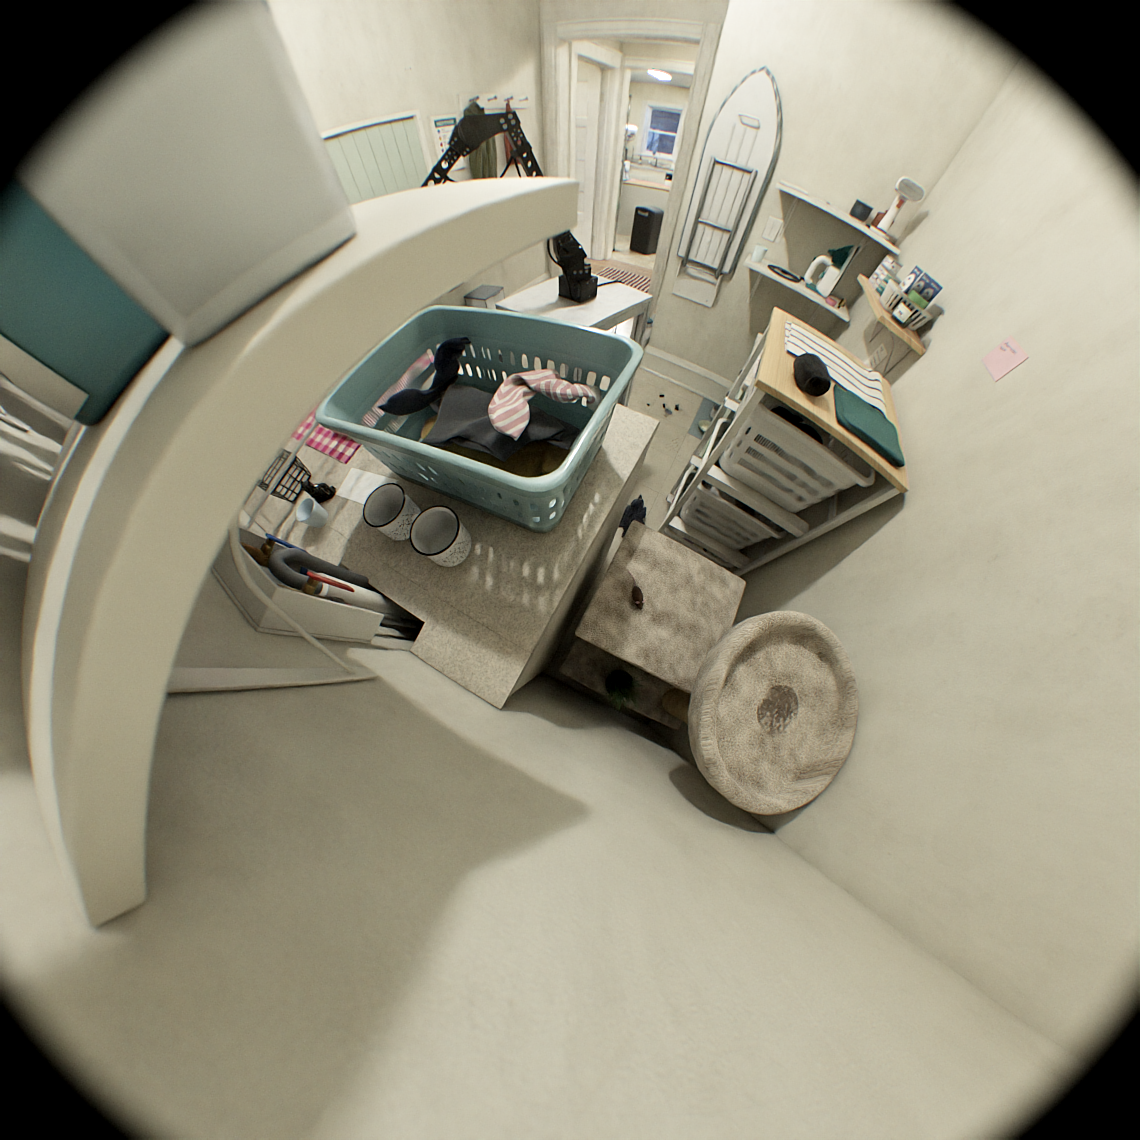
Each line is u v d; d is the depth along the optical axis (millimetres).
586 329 353
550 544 505
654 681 922
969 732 163
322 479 537
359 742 169
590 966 81
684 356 1548
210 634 135
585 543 506
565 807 242
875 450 375
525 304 655
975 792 124
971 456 233
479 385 538
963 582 233
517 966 71
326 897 60
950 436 279
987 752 131
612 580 694
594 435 310
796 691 384
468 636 467
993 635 170
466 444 430
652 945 103
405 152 449
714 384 1615
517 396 385
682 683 643
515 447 434
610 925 113
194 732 73
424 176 611
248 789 76
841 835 258
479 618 474
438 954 63
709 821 346
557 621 629
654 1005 63
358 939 53
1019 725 106
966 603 221
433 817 145
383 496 462
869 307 575
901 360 420
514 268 1581
